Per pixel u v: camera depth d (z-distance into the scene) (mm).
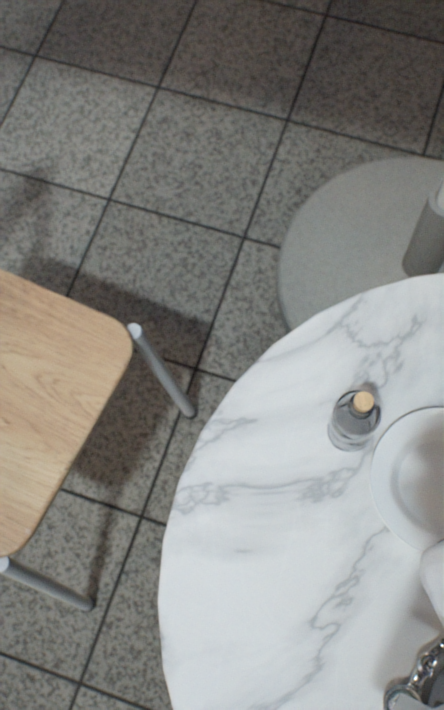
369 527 651
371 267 1428
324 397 690
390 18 1720
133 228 1573
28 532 928
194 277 1531
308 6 1741
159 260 1547
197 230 1566
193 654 624
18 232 1582
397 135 1619
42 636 1321
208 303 1512
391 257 1430
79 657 1307
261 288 1517
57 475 949
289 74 1682
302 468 670
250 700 610
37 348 1005
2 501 941
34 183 1619
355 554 644
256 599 636
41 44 1738
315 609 631
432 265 1348
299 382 695
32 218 1591
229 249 1548
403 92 1654
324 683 612
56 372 993
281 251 1488
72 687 1292
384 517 636
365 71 1676
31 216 1593
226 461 675
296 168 1603
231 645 625
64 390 985
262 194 1587
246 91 1672
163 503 1387
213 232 1563
